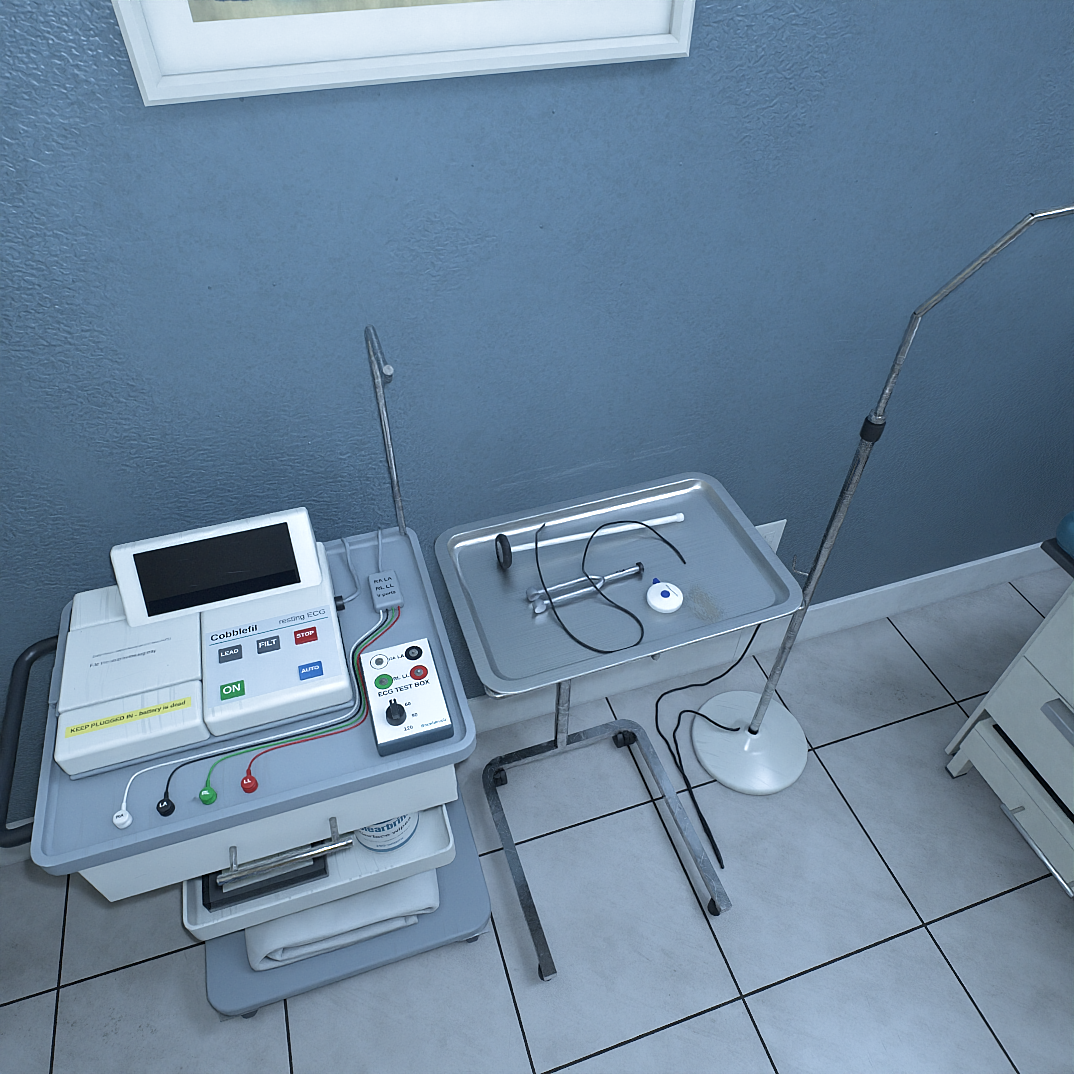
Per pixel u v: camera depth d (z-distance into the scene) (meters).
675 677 2.031
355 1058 1.431
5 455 1.049
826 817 1.762
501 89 0.928
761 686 2.011
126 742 0.942
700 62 0.979
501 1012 1.485
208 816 0.921
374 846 1.310
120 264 0.929
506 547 1.126
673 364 1.310
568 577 1.152
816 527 1.781
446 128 0.939
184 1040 1.450
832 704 1.973
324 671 1.011
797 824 1.750
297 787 0.963
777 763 1.822
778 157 1.104
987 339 1.517
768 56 1.000
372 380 1.149
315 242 0.984
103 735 0.944
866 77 1.062
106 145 0.841
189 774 0.975
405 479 1.300
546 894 1.641
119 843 0.898
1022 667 1.548
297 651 1.034
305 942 1.396
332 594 1.114
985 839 1.725
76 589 1.243
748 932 1.588
